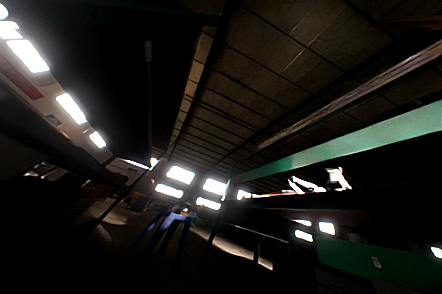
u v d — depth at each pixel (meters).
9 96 0.232
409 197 0.507
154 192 16.528
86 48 0.472
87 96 0.722
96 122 0.974
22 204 0.501
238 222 1.370
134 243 1.164
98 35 0.421
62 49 0.502
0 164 0.362
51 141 0.349
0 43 5.375
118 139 1.152
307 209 0.815
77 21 0.243
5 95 0.226
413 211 0.482
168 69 0.838
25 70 6.440
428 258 1.441
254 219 1.424
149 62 0.475
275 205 1.036
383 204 0.553
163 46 0.728
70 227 0.816
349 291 0.679
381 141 0.833
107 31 0.403
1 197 0.439
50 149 0.432
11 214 0.491
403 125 0.713
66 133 10.488
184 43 0.688
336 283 0.733
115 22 0.298
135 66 0.482
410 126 0.707
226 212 1.707
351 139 0.880
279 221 1.527
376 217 0.796
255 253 1.644
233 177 2.098
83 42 0.455
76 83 0.652
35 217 0.618
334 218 1.050
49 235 0.641
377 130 0.776
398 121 0.702
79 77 0.610
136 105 0.677
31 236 0.560
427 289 1.347
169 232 1.396
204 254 1.436
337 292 0.712
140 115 0.745
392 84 0.812
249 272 0.996
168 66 0.821
